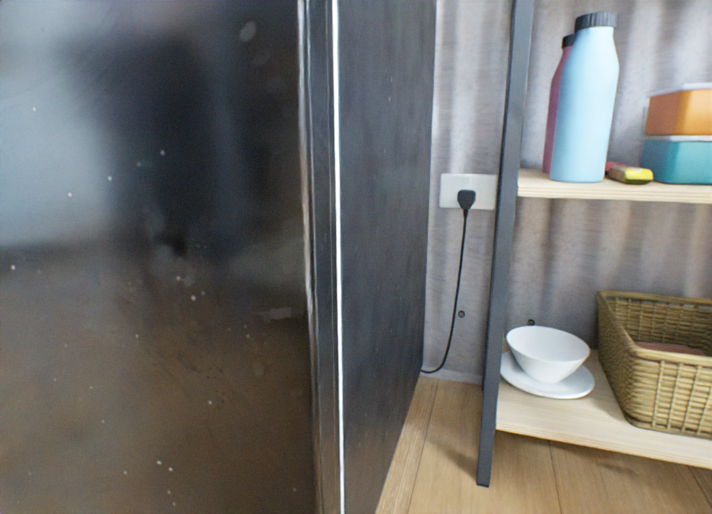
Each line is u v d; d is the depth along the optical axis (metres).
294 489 0.377
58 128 0.355
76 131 0.351
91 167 0.355
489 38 0.836
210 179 0.324
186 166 0.328
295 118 0.293
